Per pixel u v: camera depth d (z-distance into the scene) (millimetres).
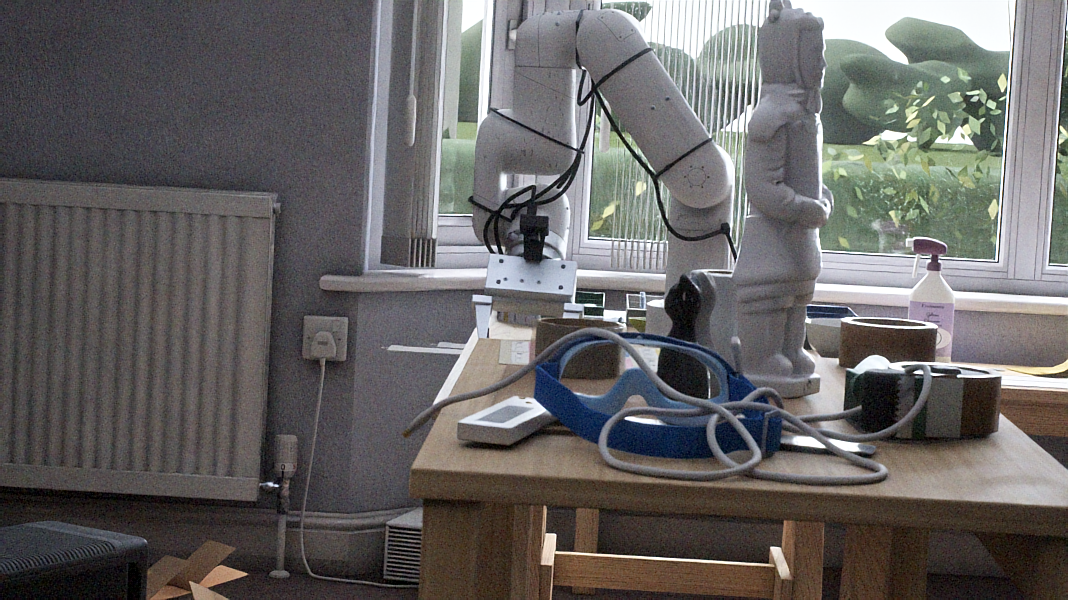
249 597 4636
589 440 1881
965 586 5122
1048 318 5214
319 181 4843
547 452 1849
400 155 4920
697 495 1738
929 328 2521
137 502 4901
